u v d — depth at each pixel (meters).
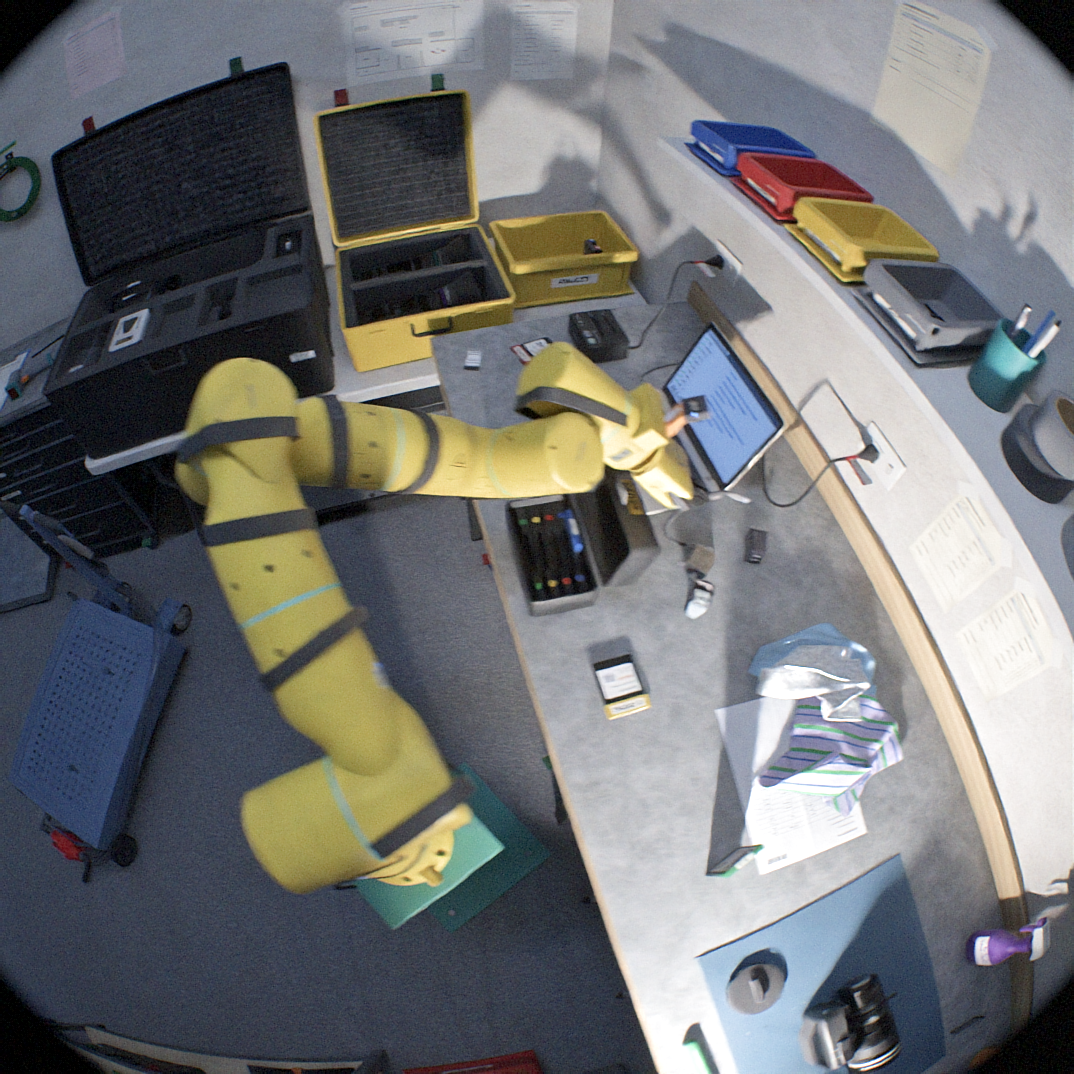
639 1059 1.183
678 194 1.418
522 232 1.780
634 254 1.647
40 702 1.510
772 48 0.831
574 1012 1.285
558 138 1.713
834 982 0.653
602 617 1.021
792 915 0.732
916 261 0.652
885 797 0.833
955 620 0.865
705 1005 0.657
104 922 1.260
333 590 0.515
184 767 1.631
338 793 0.467
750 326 1.308
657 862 0.795
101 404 1.247
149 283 1.384
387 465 0.668
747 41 0.885
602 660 0.978
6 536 1.983
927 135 0.611
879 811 0.820
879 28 0.561
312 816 0.453
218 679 1.812
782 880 0.769
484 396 1.300
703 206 1.326
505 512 1.134
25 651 1.780
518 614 1.021
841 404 1.070
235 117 1.245
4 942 1.022
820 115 0.816
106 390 1.220
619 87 1.486
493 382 1.325
